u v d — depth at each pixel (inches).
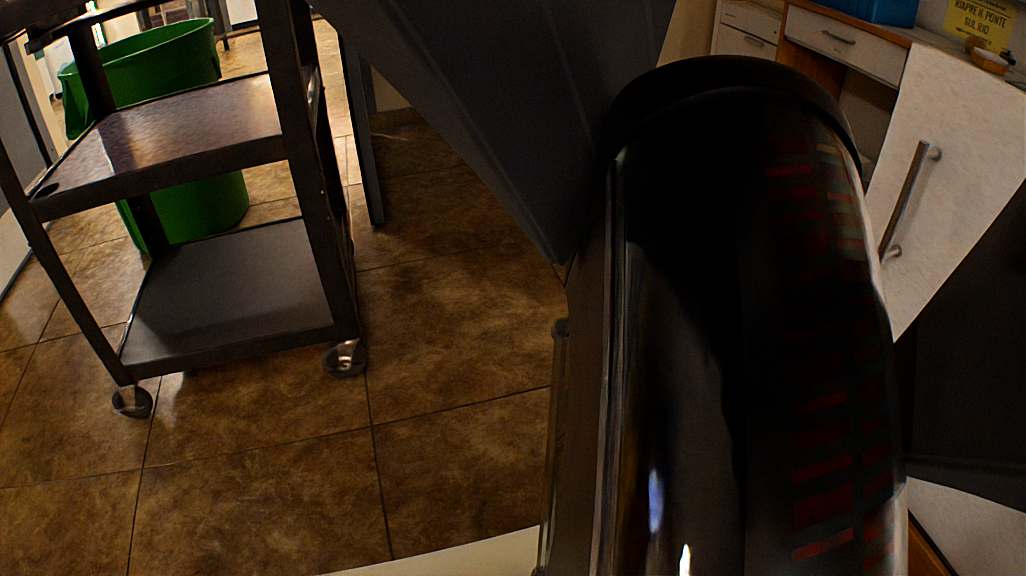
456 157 91.53
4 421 46.53
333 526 40.51
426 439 47.44
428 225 74.77
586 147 2.45
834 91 84.41
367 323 59.46
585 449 2.12
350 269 54.32
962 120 15.90
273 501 42.06
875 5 56.64
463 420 49.06
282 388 52.09
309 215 40.30
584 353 2.46
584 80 2.09
